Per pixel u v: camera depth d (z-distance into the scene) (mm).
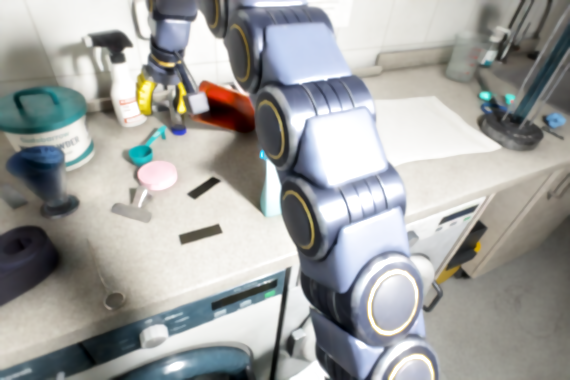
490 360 1464
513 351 1504
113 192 689
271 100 194
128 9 814
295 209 196
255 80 211
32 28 758
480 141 971
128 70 782
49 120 637
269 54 196
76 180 702
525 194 1313
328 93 197
